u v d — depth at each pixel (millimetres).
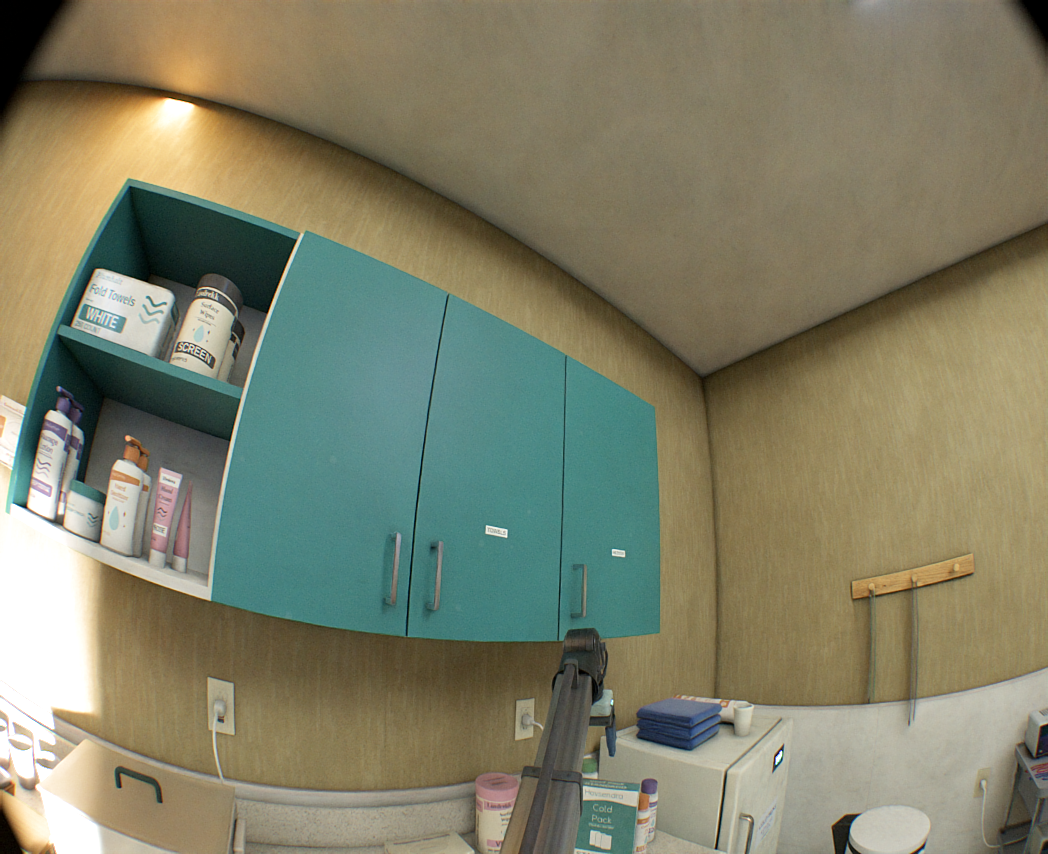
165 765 403
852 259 1211
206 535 621
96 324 318
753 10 546
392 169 1124
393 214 1102
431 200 1212
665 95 859
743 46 652
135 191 354
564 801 366
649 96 872
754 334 1826
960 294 933
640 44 728
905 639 1019
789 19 525
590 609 877
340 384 612
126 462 361
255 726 598
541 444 881
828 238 1166
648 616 1006
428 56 772
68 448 282
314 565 529
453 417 749
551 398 929
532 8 661
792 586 1561
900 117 593
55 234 297
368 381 648
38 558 270
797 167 947
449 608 664
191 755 465
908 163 714
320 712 711
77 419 317
